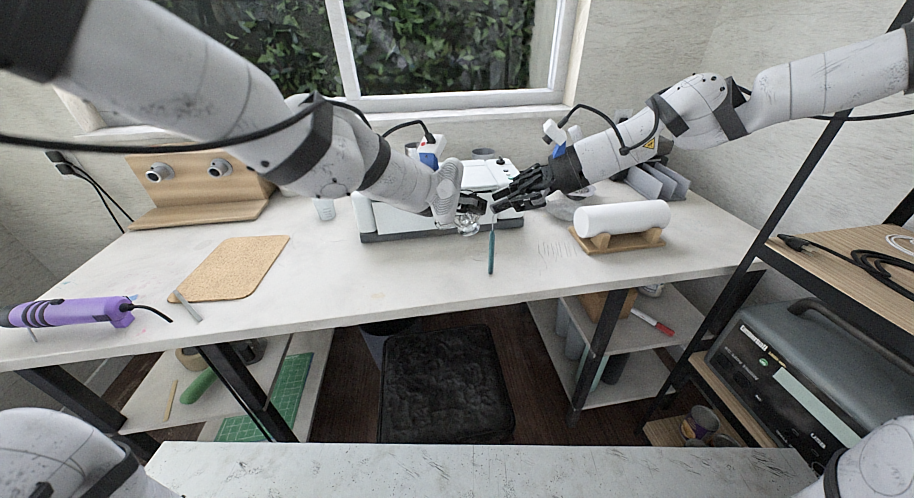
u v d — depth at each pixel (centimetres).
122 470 30.1
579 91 106.1
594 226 70.2
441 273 67.9
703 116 42.1
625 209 71.6
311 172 27.2
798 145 82.4
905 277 52.0
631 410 115.6
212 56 19.6
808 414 57.5
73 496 29.7
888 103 66.1
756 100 38.7
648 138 43.9
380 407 74.0
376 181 36.0
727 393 74.3
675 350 131.1
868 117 37.3
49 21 14.3
